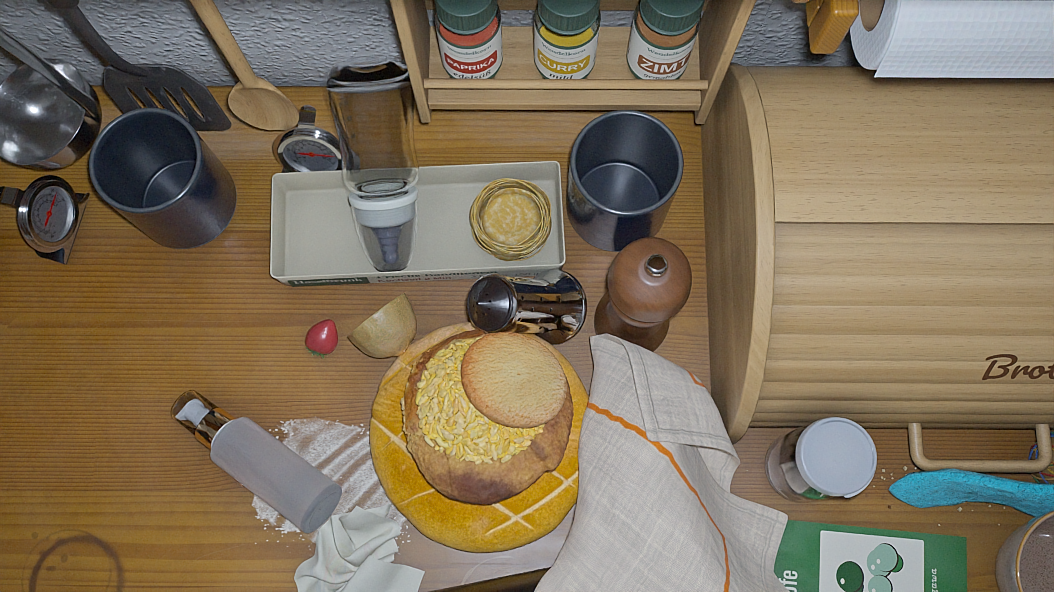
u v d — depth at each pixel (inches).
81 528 28.84
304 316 30.33
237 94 27.38
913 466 29.14
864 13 20.78
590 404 27.52
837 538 28.04
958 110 25.06
